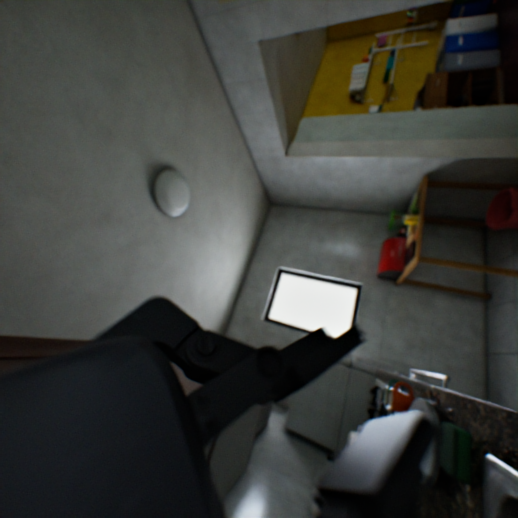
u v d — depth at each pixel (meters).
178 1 1.280
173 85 1.350
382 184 2.191
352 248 2.533
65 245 0.991
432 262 1.667
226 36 1.444
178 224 1.594
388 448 0.068
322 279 2.549
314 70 3.890
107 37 0.995
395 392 0.797
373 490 0.056
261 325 2.478
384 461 0.063
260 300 2.598
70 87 0.909
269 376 0.068
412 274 2.247
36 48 0.802
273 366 0.069
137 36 1.110
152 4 1.149
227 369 0.063
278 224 2.951
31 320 0.929
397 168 1.971
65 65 0.883
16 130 0.794
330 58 4.082
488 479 0.402
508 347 1.630
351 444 0.086
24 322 0.910
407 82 3.306
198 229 1.806
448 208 2.218
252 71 1.593
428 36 3.573
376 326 2.154
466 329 1.949
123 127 1.127
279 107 1.901
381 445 0.072
